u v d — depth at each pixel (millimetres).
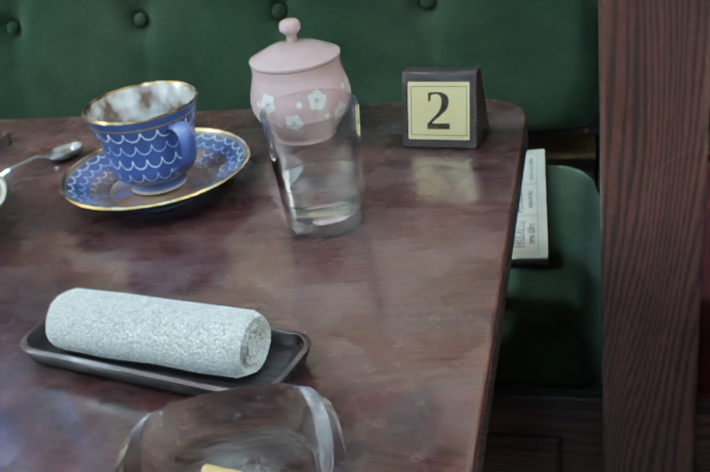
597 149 1421
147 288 638
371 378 522
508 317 955
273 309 596
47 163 854
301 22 1275
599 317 1011
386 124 833
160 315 534
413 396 504
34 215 762
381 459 466
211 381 530
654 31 638
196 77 1335
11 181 828
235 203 734
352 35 1263
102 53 1355
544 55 1220
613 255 722
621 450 805
